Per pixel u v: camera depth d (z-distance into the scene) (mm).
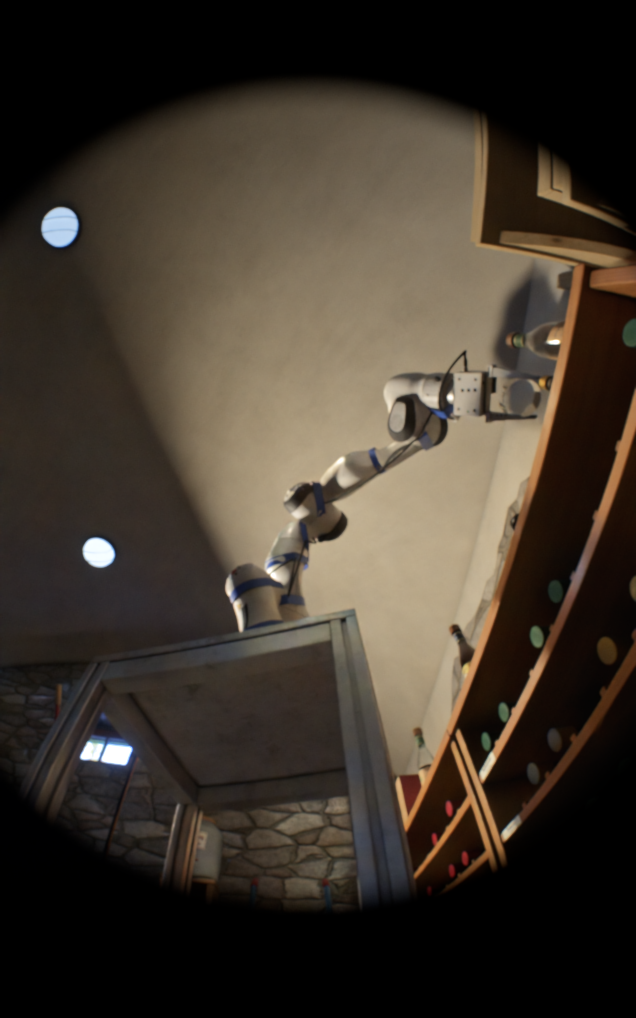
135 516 2257
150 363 1895
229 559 2237
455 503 1444
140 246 1681
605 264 632
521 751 604
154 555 2354
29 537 2266
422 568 1621
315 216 1422
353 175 1300
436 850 778
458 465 1399
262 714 603
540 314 1036
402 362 1431
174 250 1665
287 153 1373
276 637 523
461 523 1446
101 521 2281
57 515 2244
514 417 735
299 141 1338
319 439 1741
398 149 1186
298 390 1712
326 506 1099
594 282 427
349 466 1040
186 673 512
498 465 1282
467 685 722
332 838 1734
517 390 1170
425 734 1777
